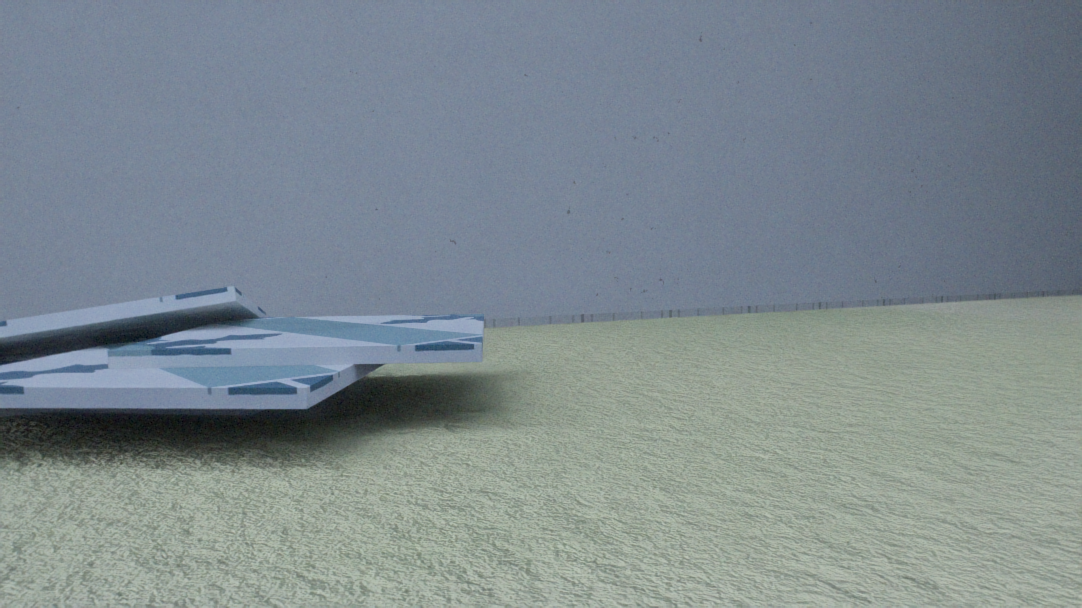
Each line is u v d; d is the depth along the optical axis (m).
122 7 0.814
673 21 1.105
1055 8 1.468
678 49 1.112
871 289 1.308
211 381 0.359
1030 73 1.448
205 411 0.425
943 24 1.340
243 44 0.867
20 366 0.414
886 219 1.312
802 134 1.221
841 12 1.239
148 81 0.829
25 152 0.786
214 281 0.870
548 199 1.040
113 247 0.826
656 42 1.096
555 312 1.056
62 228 0.804
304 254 0.910
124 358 0.401
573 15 1.038
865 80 1.271
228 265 0.876
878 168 1.296
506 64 1.002
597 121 1.064
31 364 0.421
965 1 1.360
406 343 0.419
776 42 1.187
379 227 0.946
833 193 1.257
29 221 0.791
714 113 1.146
